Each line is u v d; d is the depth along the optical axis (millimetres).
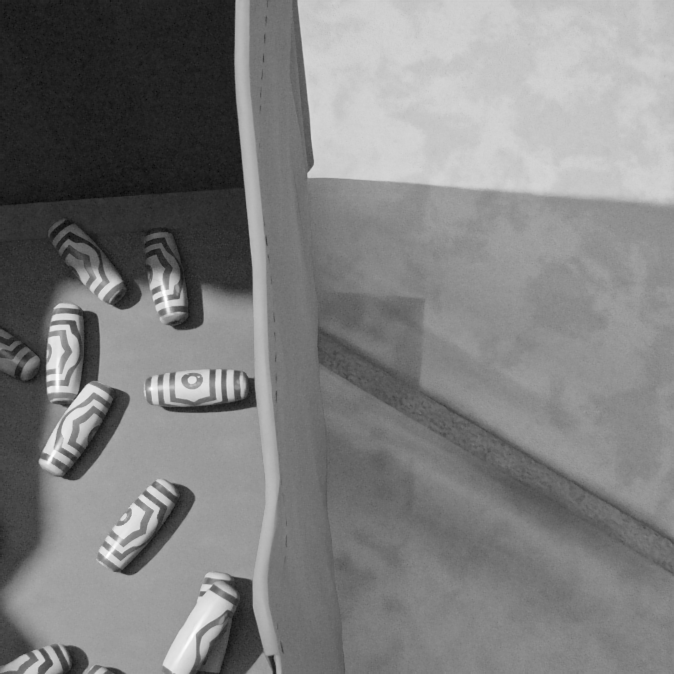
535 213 623
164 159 586
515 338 610
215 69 516
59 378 587
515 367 607
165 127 559
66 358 589
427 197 625
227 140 574
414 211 623
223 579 566
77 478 590
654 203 625
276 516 204
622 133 632
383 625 580
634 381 605
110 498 588
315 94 636
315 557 434
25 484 590
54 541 584
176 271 600
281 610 246
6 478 590
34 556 582
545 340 609
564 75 639
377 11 646
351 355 611
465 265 617
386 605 581
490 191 626
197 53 505
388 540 588
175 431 595
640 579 585
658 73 640
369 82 638
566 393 604
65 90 522
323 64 640
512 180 627
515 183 627
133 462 592
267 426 206
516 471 599
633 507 593
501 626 580
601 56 641
